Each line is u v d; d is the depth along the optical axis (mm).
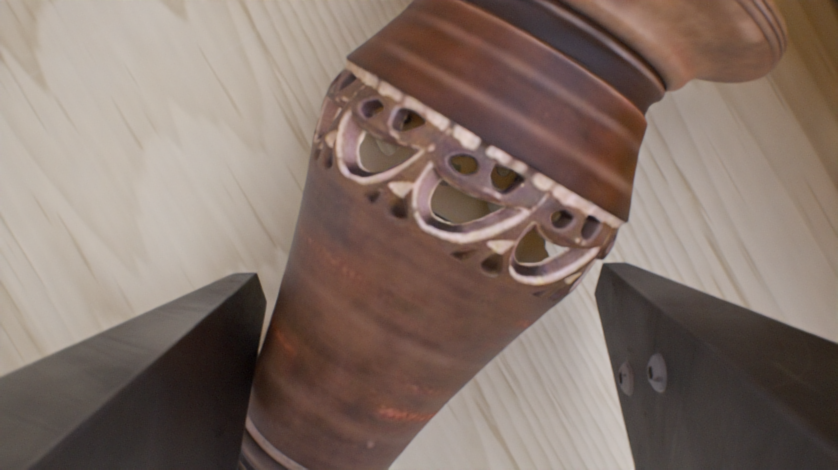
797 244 167
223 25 170
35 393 81
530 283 115
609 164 113
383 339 119
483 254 109
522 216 107
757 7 99
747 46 107
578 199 110
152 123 172
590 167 110
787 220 167
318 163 122
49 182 174
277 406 131
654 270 169
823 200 166
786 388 75
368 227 113
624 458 172
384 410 127
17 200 175
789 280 167
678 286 120
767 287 168
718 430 86
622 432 172
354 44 169
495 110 105
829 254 167
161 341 99
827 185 166
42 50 172
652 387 112
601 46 109
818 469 64
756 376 78
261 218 172
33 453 65
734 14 100
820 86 164
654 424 111
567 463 173
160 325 107
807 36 164
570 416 172
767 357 84
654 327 110
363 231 114
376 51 116
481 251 109
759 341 90
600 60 110
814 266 167
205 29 170
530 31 108
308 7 169
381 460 136
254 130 171
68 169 174
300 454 130
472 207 163
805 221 166
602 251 121
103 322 176
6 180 175
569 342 171
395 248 112
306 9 169
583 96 109
